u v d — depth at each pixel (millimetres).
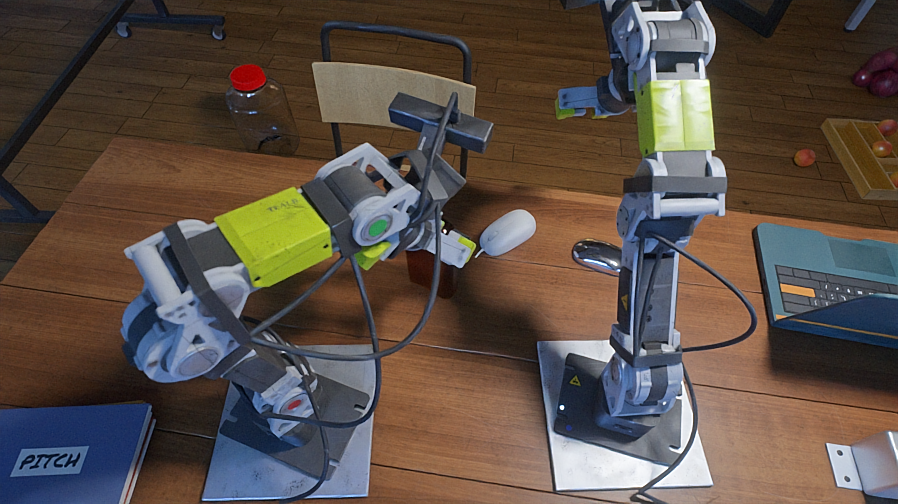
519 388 763
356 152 493
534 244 922
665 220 550
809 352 809
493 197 987
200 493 668
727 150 2161
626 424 678
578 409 729
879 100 2391
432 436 719
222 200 966
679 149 518
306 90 2330
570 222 955
